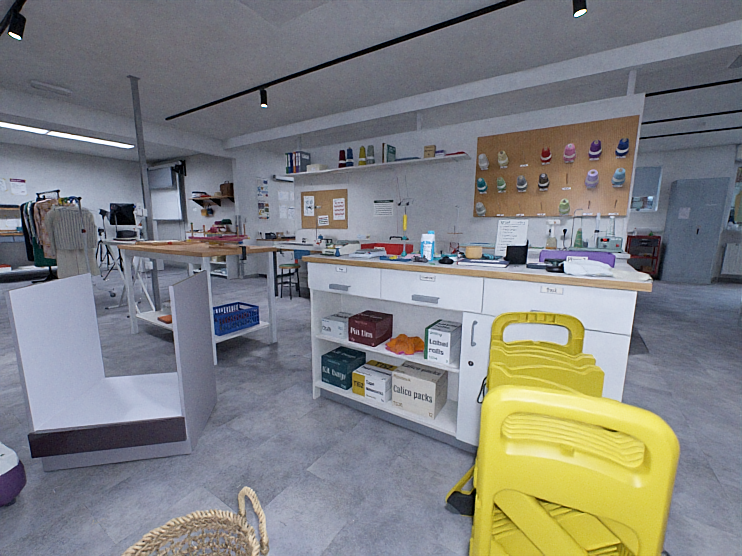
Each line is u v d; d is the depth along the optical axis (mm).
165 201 7728
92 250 4819
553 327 1228
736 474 1425
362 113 4190
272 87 3590
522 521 599
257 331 3300
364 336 1797
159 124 4944
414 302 1534
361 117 4206
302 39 2656
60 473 1416
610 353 1141
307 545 1103
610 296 1119
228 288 5499
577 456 544
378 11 2304
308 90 3667
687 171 6404
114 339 3057
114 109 4302
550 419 640
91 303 1747
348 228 4632
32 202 4950
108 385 1745
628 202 2906
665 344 2983
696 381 2276
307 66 3110
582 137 3002
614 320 1122
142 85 3552
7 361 2561
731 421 1812
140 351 2772
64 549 1086
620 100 2845
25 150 6330
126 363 2533
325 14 2339
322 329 1973
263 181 6629
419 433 1697
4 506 1250
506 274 1281
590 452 549
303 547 1096
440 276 1446
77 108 4143
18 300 1301
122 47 2787
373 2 2210
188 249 2575
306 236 5096
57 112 3992
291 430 1718
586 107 2980
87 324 1710
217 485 1354
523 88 3184
